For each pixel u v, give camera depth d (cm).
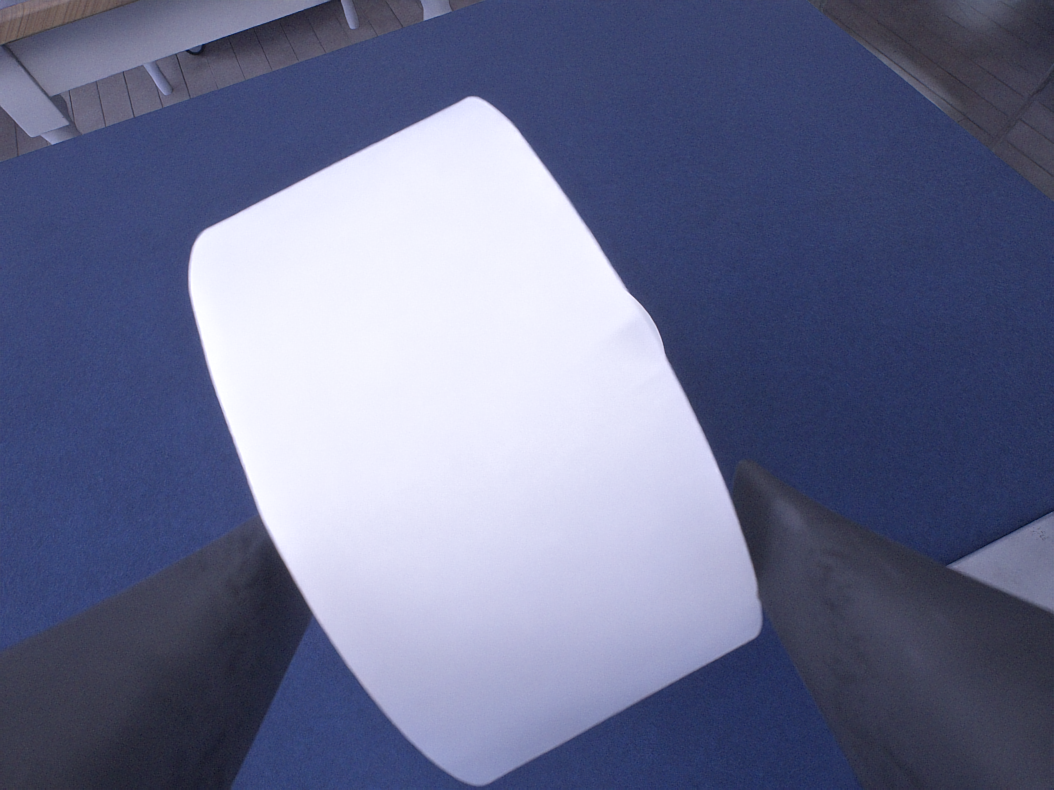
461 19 67.6
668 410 8.6
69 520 43.2
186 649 6.5
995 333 44.4
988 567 36.1
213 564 7.8
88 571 41.3
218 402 46.8
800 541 8.4
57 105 86.8
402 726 9.1
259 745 35.6
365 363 8.8
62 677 5.8
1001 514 38.4
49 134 88.8
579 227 9.1
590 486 8.6
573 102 59.7
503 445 8.4
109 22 81.5
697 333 46.3
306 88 64.0
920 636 6.1
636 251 50.5
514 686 9.4
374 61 65.3
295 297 9.4
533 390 8.5
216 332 9.4
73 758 5.1
